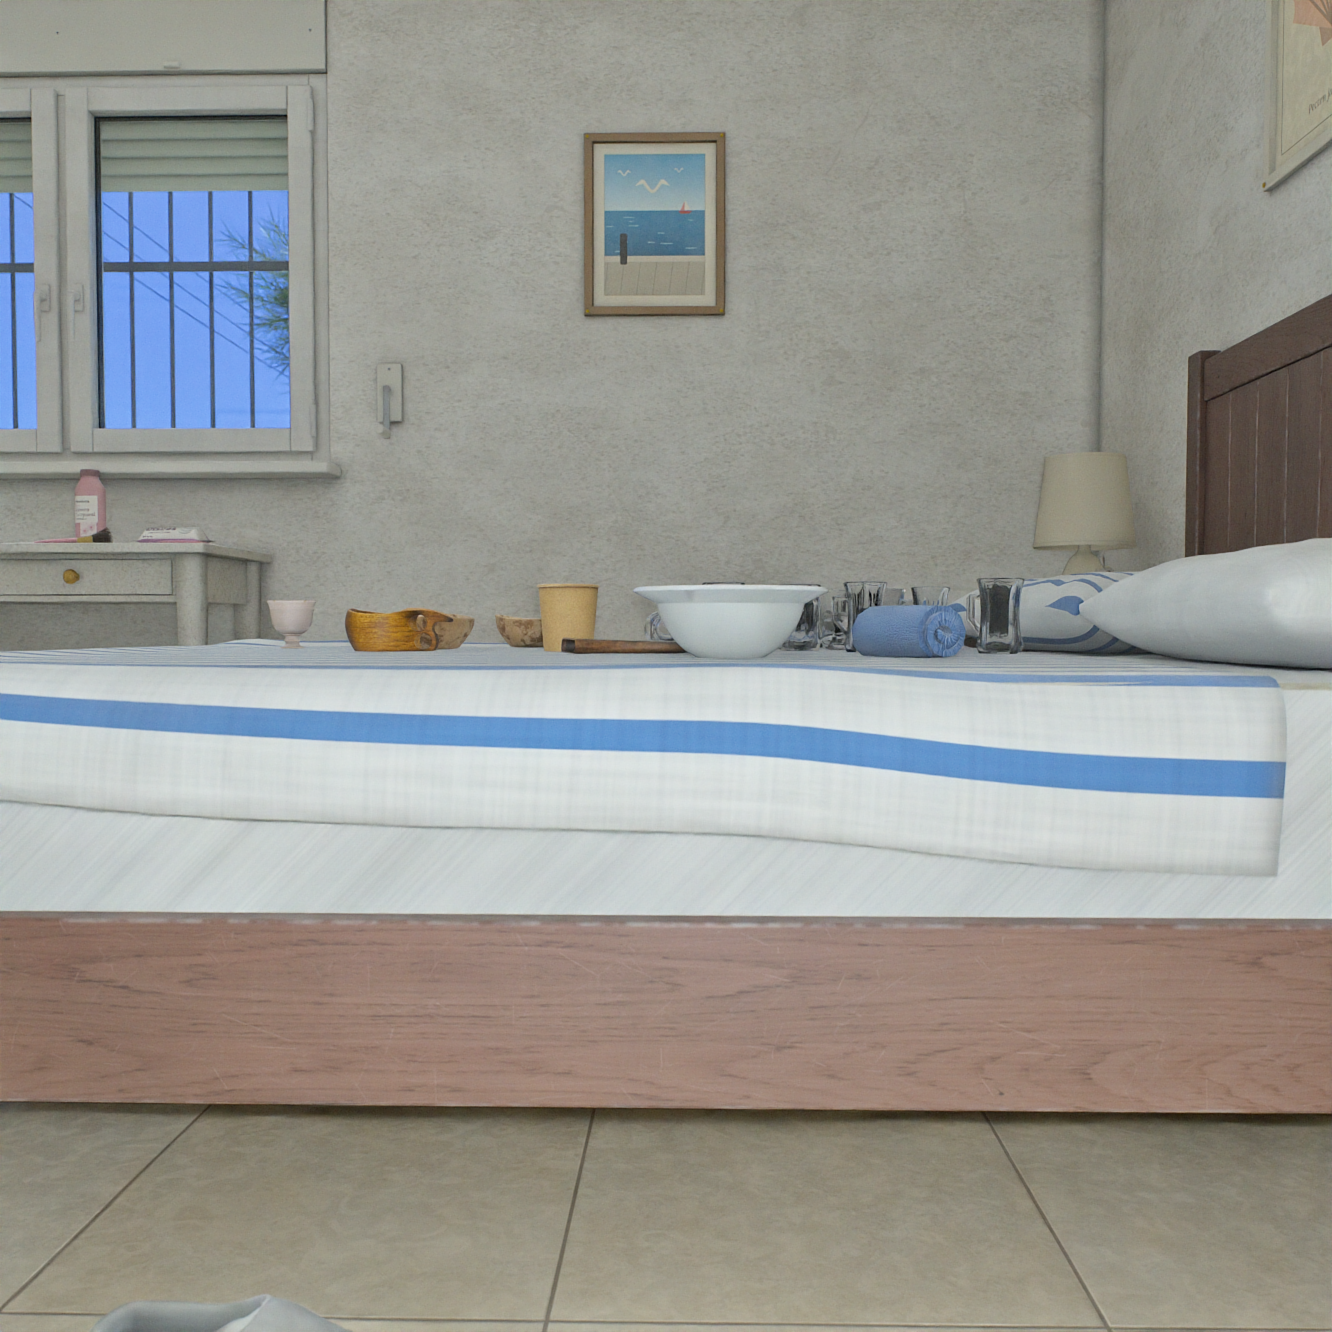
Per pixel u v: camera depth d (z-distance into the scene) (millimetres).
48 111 3253
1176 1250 1125
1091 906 995
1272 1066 949
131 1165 1300
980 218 3225
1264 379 2183
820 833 957
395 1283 1068
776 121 3226
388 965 960
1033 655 1658
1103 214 3205
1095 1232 1159
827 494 3262
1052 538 2747
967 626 2287
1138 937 947
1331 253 2041
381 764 949
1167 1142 1362
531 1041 960
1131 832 959
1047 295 3229
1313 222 2101
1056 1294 1051
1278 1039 948
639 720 960
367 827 1004
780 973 954
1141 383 2927
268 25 3232
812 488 3262
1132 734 961
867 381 3248
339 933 960
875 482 3258
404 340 3269
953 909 997
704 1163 1309
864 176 3227
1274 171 2218
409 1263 1101
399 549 3291
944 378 3243
